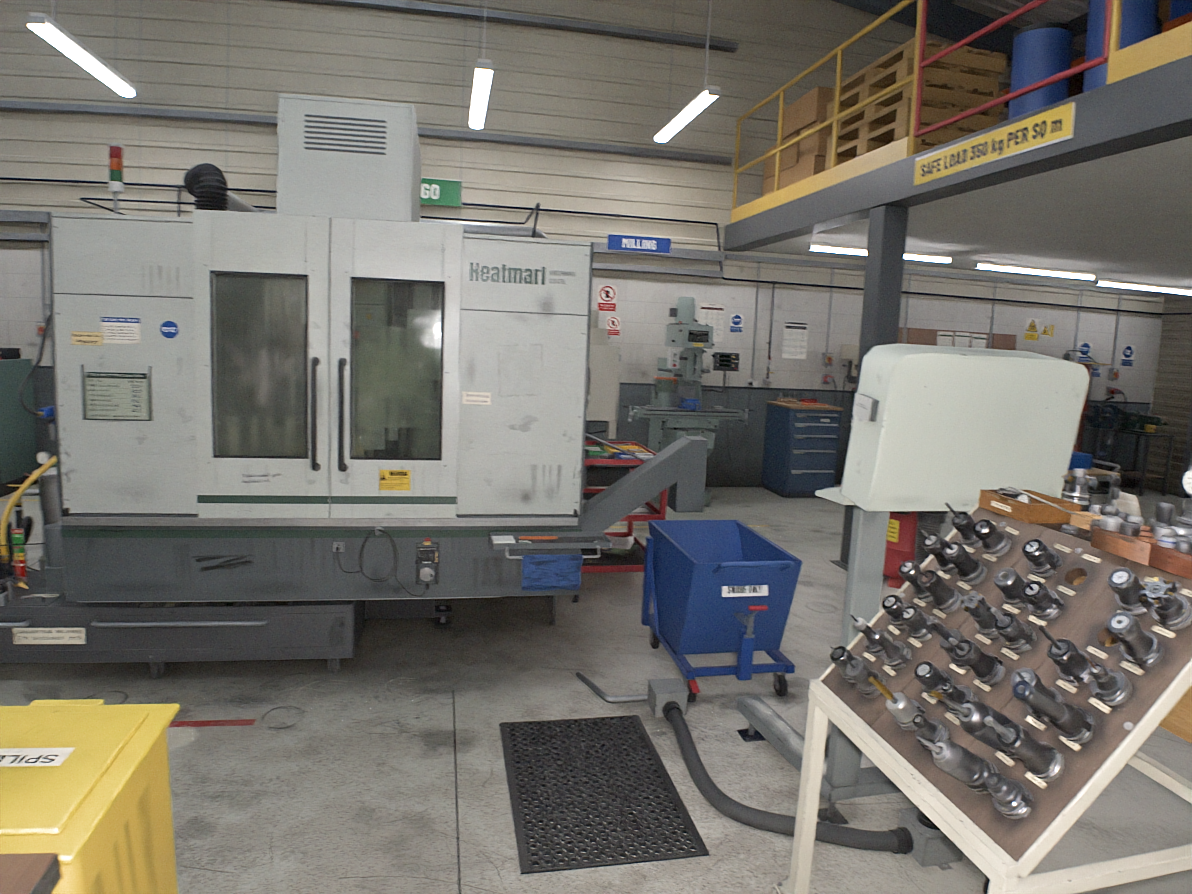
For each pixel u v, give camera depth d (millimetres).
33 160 6645
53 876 904
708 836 2393
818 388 8532
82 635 3108
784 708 3293
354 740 2867
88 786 1176
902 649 1727
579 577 3141
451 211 7493
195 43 6798
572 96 7547
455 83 7306
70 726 1350
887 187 5023
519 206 7604
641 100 7690
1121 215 4957
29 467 6813
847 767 2430
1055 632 1474
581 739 2942
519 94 7461
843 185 5599
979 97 5391
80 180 6753
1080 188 4284
